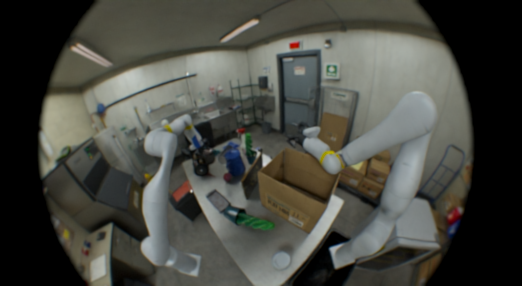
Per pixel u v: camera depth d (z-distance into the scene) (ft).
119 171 3.849
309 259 1.811
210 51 8.014
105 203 2.206
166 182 1.130
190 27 3.881
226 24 4.532
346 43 4.248
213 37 6.033
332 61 5.392
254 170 2.809
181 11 2.440
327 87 6.443
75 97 2.359
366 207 4.315
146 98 6.448
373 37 3.050
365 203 4.483
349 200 4.920
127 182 3.850
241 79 10.914
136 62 4.963
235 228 2.129
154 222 0.926
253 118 13.093
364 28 3.080
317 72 6.420
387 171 3.606
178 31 3.855
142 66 5.369
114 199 2.642
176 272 2.858
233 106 10.184
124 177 3.892
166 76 6.806
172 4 1.888
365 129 5.593
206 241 4.165
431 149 2.575
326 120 7.083
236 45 9.032
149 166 8.004
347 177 5.079
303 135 1.779
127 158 5.722
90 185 1.924
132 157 6.918
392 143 0.580
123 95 5.215
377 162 4.171
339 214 4.475
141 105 6.368
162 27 2.953
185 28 3.814
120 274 1.512
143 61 5.262
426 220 1.047
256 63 9.885
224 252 3.787
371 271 2.044
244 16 3.940
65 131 1.710
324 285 1.443
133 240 2.758
